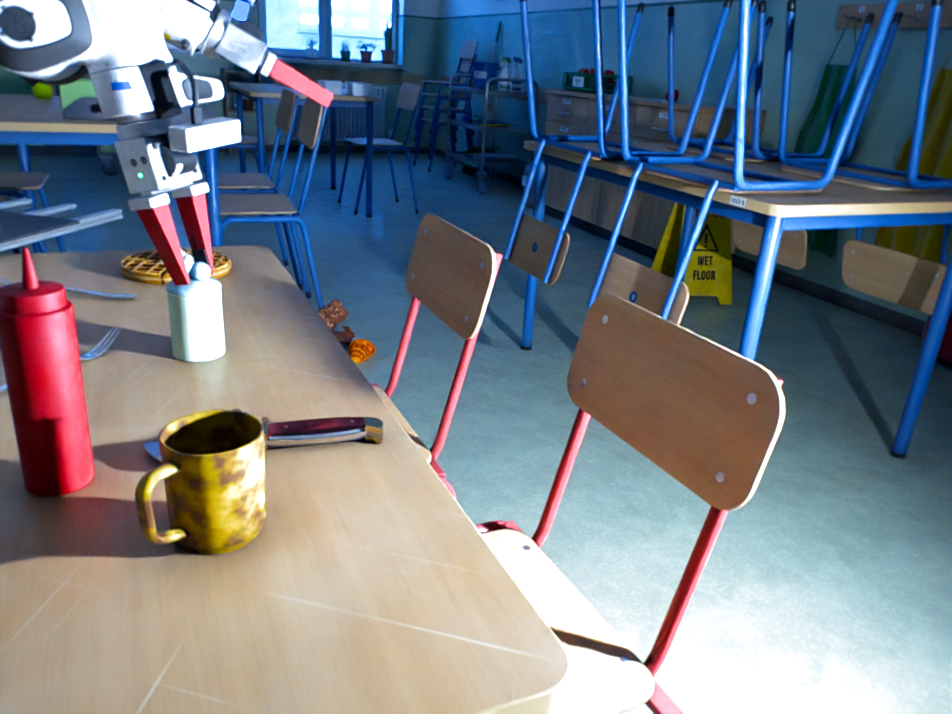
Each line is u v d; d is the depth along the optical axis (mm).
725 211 1787
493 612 530
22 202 1632
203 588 535
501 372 2600
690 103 4088
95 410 780
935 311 2028
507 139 6757
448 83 6863
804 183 1725
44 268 1241
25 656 467
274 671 468
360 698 452
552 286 3657
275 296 1176
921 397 2104
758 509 1872
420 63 8061
